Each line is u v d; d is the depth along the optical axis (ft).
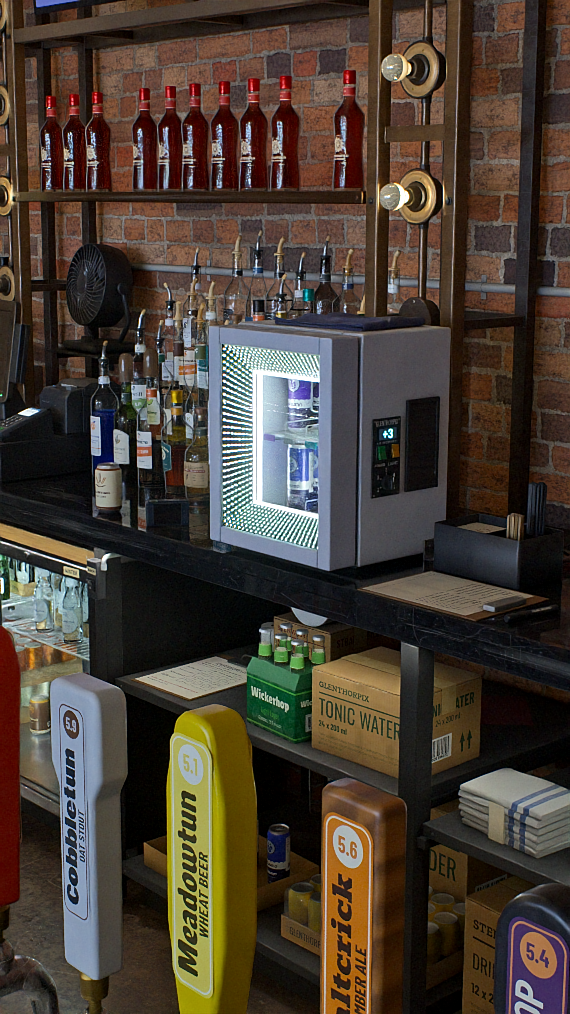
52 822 14.658
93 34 14.619
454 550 10.361
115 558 12.442
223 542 11.076
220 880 2.868
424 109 11.278
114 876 3.268
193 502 12.860
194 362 14.032
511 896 10.192
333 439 10.062
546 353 11.814
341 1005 2.655
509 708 11.890
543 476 12.000
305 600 10.373
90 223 15.952
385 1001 2.594
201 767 2.858
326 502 10.153
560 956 2.240
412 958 10.193
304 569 10.544
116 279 15.163
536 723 11.563
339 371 10.002
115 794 3.231
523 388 11.758
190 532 11.700
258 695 11.386
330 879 2.632
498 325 11.475
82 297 15.396
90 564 12.377
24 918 12.832
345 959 2.630
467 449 12.577
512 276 11.970
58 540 13.182
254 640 14.060
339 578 10.297
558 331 11.697
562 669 8.723
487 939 10.074
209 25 14.027
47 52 16.200
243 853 2.887
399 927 2.589
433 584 10.099
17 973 3.698
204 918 2.916
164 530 11.767
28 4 16.628
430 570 10.531
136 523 12.017
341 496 10.196
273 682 11.213
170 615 13.334
